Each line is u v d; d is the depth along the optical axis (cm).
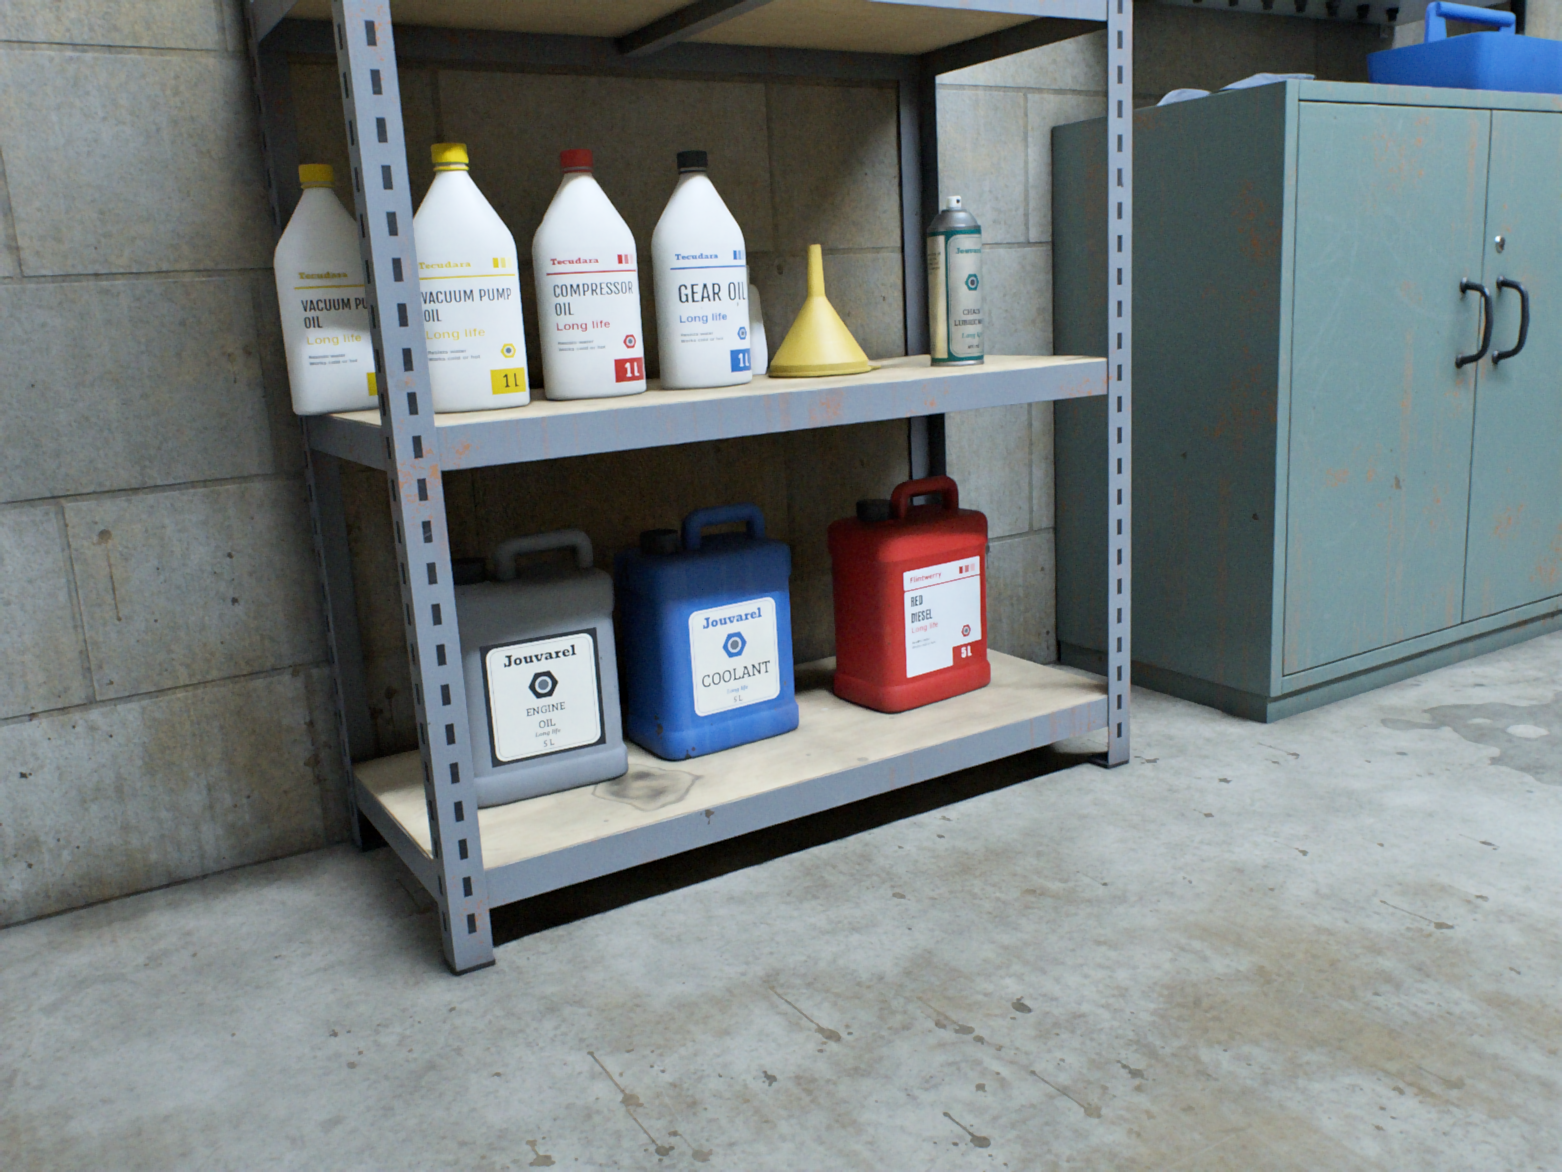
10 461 132.7
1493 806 149.1
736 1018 113.8
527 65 154.2
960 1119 98.3
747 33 160.2
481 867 123.1
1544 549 210.0
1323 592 181.3
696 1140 97.5
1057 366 152.0
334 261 132.5
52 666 137.5
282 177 141.5
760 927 130.1
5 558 133.8
